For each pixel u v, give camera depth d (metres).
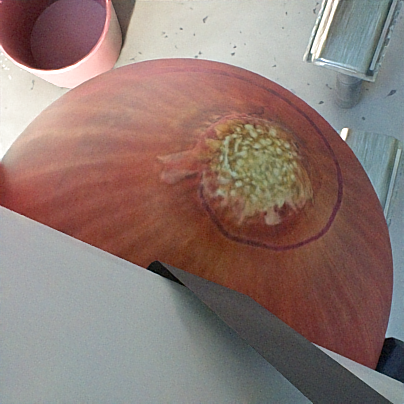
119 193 0.100
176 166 0.097
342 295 0.108
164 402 0.055
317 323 0.106
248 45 0.374
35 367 0.051
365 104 0.364
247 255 0.098
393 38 0.367
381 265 0.118
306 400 0.066
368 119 0.363
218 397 0.059
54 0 0.384
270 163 0.096
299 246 0.101
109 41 0.354
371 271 0.115
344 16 0.255
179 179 0.097
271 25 0.374
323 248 0.104
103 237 0.100
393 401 0.076
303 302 0.104
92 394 0.051
